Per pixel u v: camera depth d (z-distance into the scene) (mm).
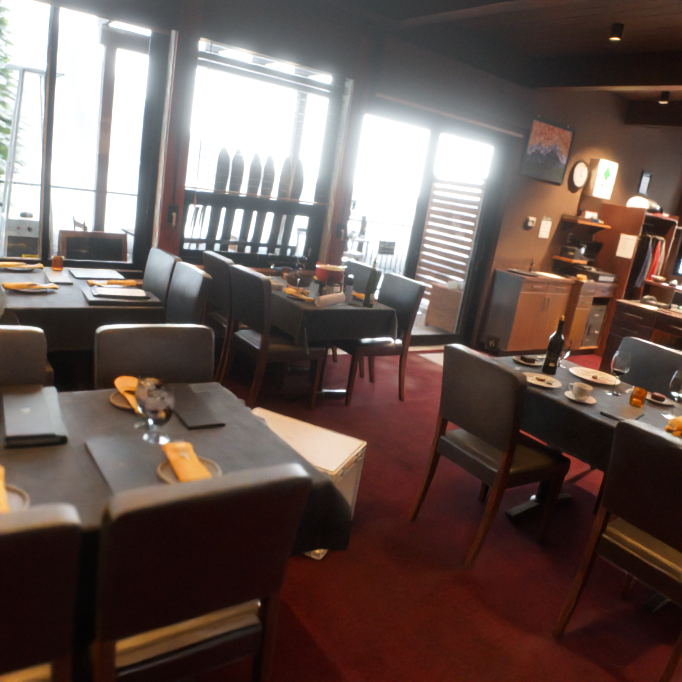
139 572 1192
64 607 1123
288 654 2010
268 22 4272
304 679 1916
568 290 6712
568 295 6740
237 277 3890
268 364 5019
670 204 8232
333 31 4582
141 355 2217
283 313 4034
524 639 2255
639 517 2067
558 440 2751
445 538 2866
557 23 4667
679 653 1943
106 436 1734
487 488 3251
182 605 1303
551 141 6383
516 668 2101
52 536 1026
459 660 2101
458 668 2063
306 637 2100
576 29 4729
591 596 2580
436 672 2030
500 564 2722
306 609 2241
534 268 6880
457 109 5436
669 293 5683
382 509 3040
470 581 2564
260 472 1304
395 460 3619
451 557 2719
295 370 4872
